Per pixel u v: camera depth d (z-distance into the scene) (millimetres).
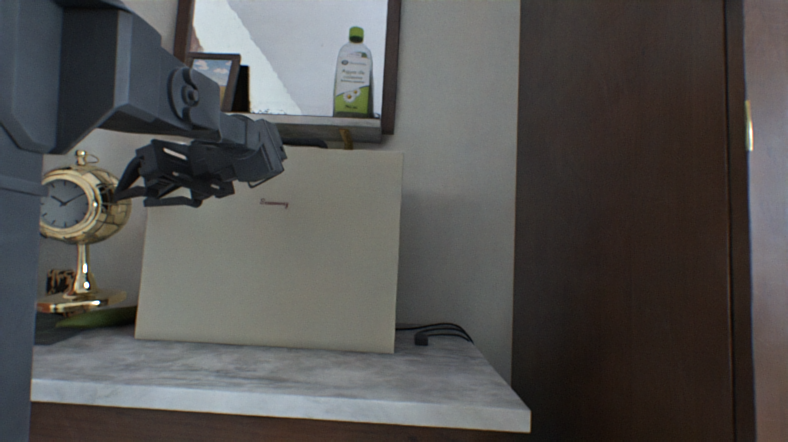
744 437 311
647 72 454
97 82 145
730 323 328
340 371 524
